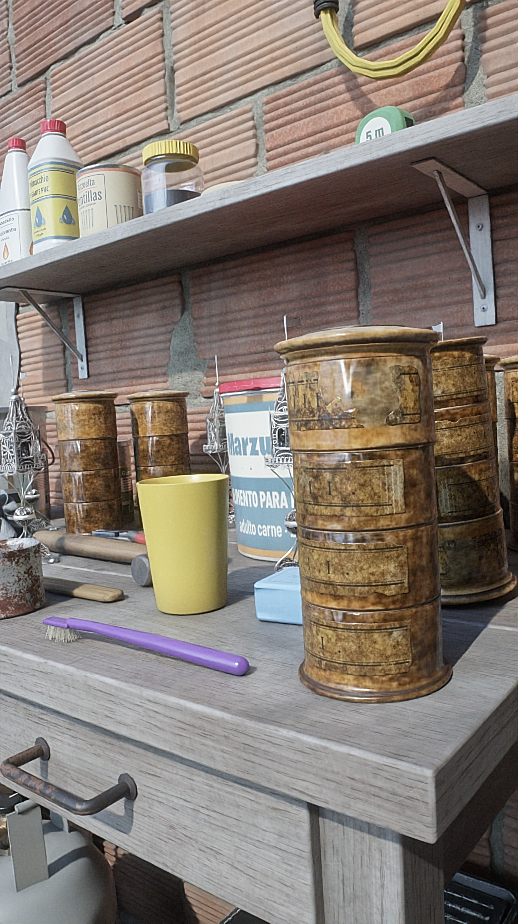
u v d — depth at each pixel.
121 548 0.740
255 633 0.487
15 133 1.352
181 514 0.528
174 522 0.530
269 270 0.996
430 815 0.287
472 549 0.505
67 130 1.248
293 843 0.374
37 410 1.122
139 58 1.118
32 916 0.940
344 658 0.364
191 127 1.070
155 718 0.392
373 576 0.355
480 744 0.328
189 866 0.431
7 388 1.433
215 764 0.365
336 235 0.922
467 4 0.787
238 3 0.984
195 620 0.528
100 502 0.920
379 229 0.885
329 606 0.366
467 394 0.497
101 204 1.000
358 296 0.918
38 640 0.500
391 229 0.877
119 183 1.004
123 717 0.410
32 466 0.768
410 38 0.828
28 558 0.577
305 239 0.962
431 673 0.370
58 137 1.109
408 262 0.862
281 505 0.702
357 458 0.352
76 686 0.437
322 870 0.378
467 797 0.315
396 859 0.347
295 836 0.373
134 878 1.335
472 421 0.499
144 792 0.451
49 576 0.717
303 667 0.400
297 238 0.971
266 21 0.957
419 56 0.767
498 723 0.348
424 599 0.364
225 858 0.409
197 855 0.425
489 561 0.509
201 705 0.370
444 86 0.809
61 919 0.956
